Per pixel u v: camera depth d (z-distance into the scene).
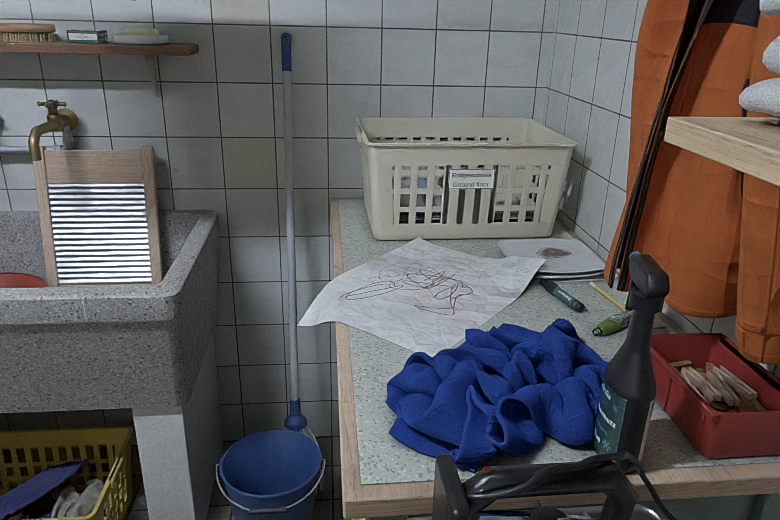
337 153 1.790
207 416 1.840
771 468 0.769
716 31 0.809
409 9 1.663
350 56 1.693
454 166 1.411
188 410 1.592
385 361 0.974
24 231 1.728
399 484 0.726
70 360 1.362
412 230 1.472
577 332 1.080
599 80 1.434
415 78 1.733
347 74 1.710
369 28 1.671
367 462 0.757
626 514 0.594
